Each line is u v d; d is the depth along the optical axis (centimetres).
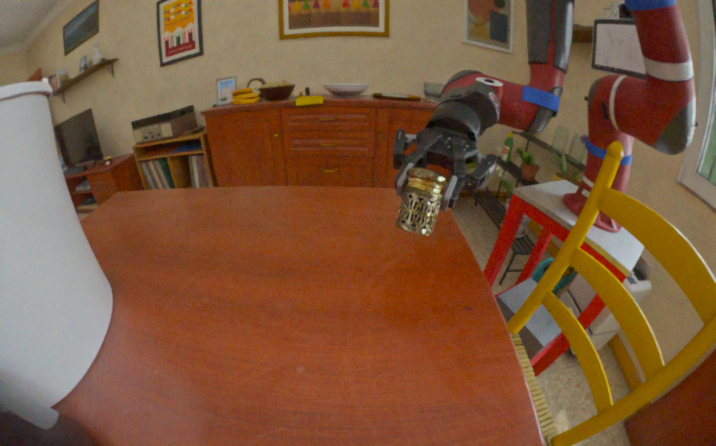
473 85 30.2
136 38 140.9
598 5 55.0
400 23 141.4
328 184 171.0
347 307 26.5
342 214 42.5
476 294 27.1
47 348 11.3
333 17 141.5
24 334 9.0
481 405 16.2
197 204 46.6
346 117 144.7
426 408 16.8
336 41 153.2
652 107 18.1
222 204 46.2
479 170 25.3
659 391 10.7
